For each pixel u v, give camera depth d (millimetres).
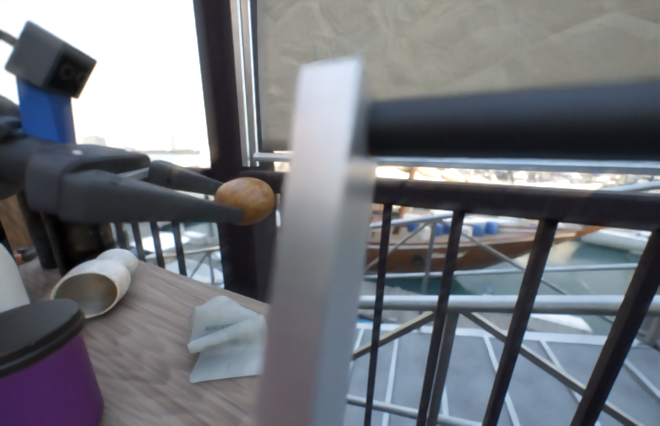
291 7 363
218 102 470
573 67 248
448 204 316
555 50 251
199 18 442
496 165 297
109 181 152
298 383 73
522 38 260
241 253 546
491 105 73
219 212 202
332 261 71
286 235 78
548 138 69
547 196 270
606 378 302
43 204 148
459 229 333
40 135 183
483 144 77
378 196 353
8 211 652
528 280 313
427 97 85
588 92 65
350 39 332
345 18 331
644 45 223
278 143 432
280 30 379
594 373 315
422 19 294
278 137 428
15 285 251
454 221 333
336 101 74
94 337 346
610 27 230
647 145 62
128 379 283
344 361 105
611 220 252
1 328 185
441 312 373
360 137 84
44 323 191
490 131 74
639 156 65
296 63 376
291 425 73
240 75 415
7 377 167
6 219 650
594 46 237
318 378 71
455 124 77
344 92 73
